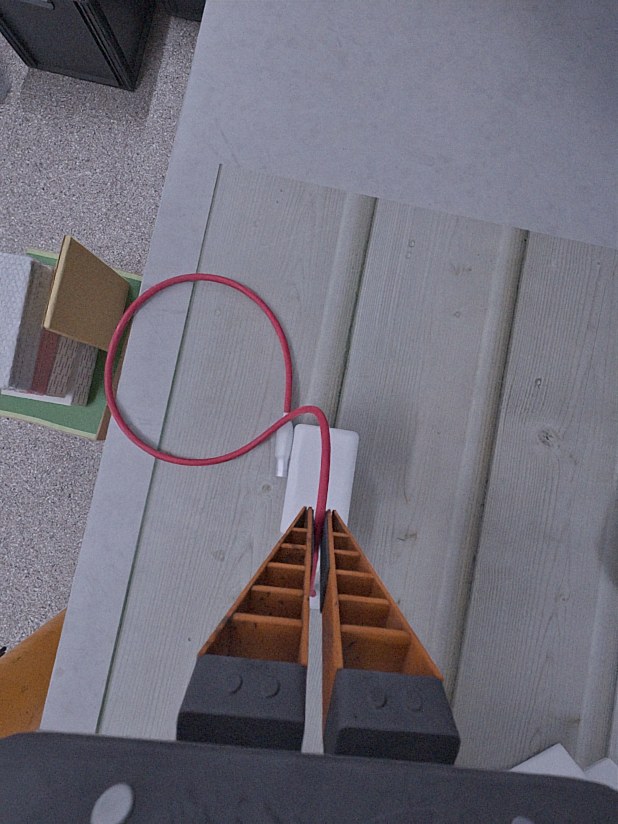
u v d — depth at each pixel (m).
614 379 0.259
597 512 0.253
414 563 0.245
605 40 0.276
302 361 0.248
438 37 0.270
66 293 0.713
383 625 0.109
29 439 1.189
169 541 0.238
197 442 0.242
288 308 0.250
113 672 0.231
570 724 0.244
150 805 0.055
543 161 0.268
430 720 0.076
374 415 0.249
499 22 0.273
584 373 0.258
